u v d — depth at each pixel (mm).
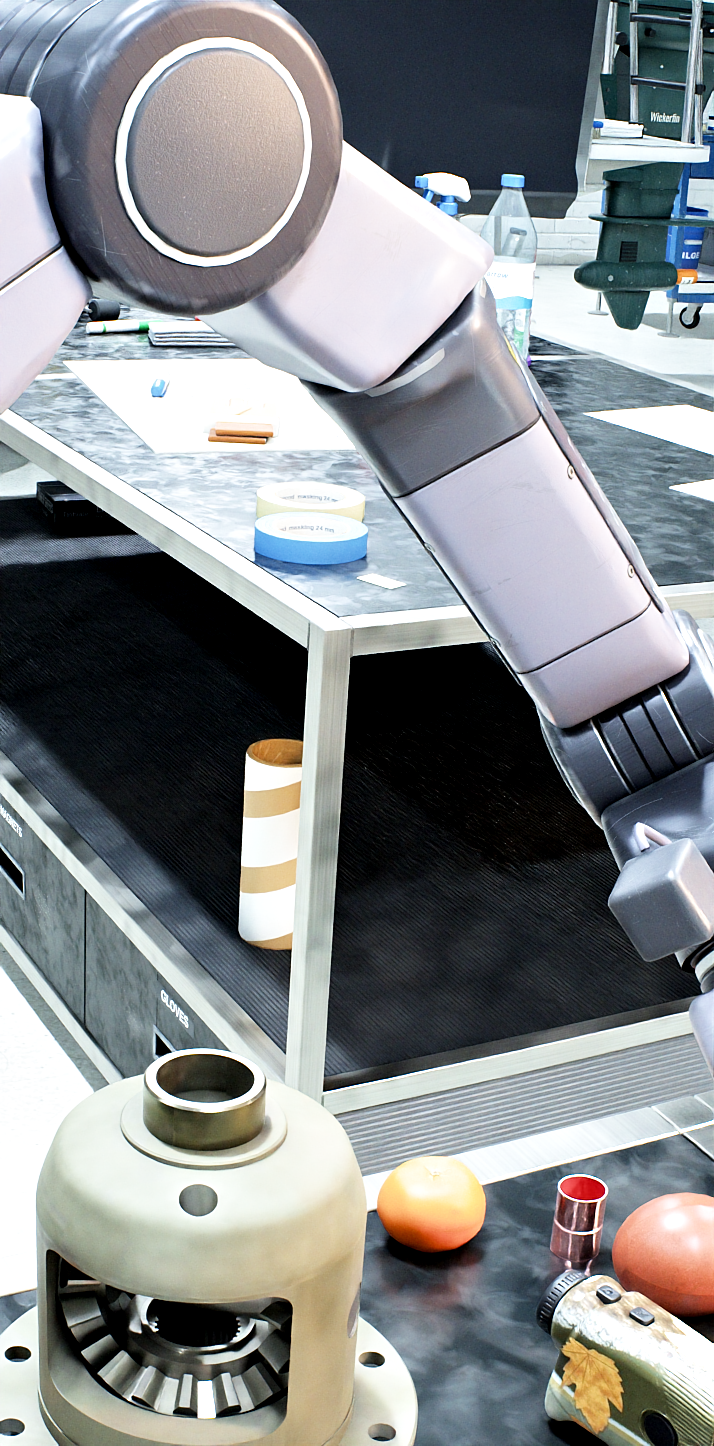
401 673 3331
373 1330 846
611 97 7217
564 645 623
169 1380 759
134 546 3945
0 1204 2401
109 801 2764
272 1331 757
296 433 2652
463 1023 2240
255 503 2309
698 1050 2330
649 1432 808
